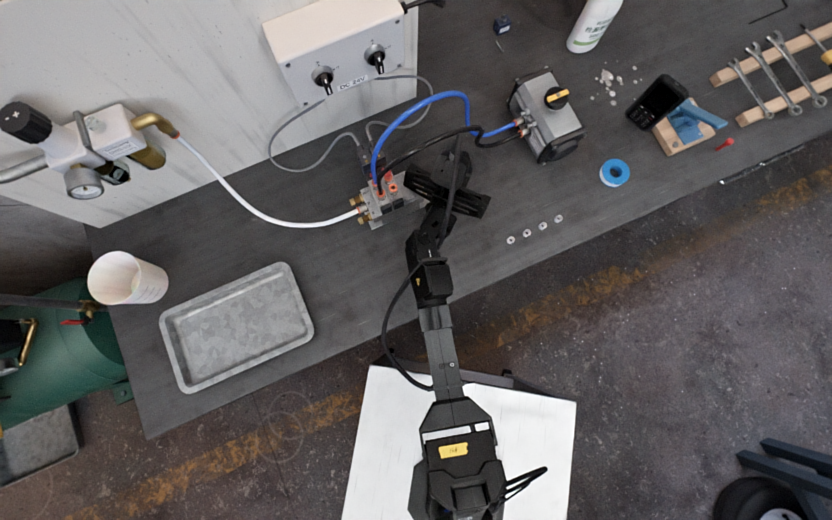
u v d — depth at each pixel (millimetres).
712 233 1589
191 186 796
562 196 794
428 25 873
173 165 712
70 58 457
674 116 799
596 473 1430
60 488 1450
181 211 801
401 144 821
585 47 835
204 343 747
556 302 1547
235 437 1473
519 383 1229
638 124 809
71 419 1448
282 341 746
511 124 774
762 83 834
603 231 779
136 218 800
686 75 840
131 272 765
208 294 738
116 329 759
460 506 493
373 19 515
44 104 497
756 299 1537
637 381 1487
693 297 1542
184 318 757
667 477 1424
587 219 784
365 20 515
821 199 1608
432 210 642
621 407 1471
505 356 1512
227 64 558
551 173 804
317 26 514
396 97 811
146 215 801
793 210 1601
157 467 1458
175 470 1455
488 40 863
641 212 785
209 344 747
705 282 1553
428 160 813
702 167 801
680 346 1509
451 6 881
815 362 1490
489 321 1538
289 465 1452
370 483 864
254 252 783
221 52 535
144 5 437
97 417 1494
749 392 1474
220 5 474
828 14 862
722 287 1548
